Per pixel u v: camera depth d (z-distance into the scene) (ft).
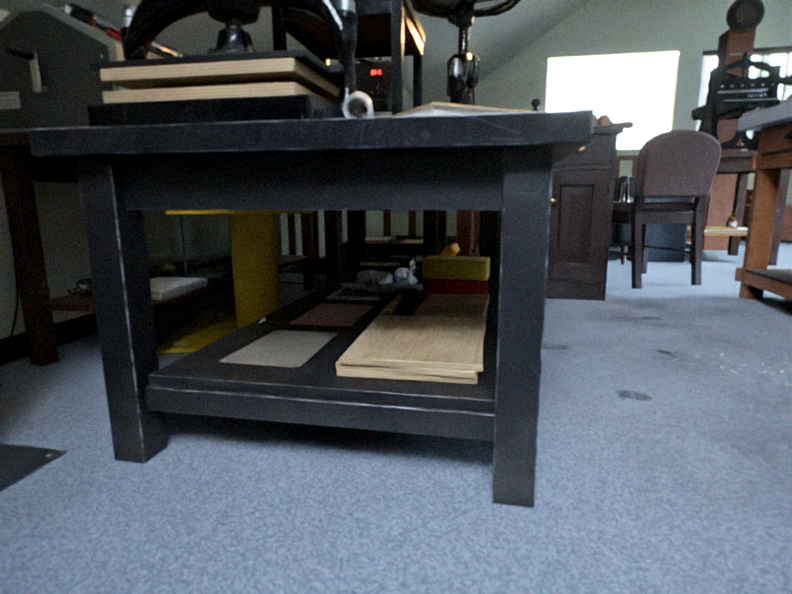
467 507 2.545
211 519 2.458
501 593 1.994
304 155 2.479
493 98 18.496
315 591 2.008
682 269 10.630
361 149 2.275
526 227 2.269
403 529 2.379
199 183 2.620
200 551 2.237
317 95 2.730
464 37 4.936
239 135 2.315
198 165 2.601
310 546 2.266
